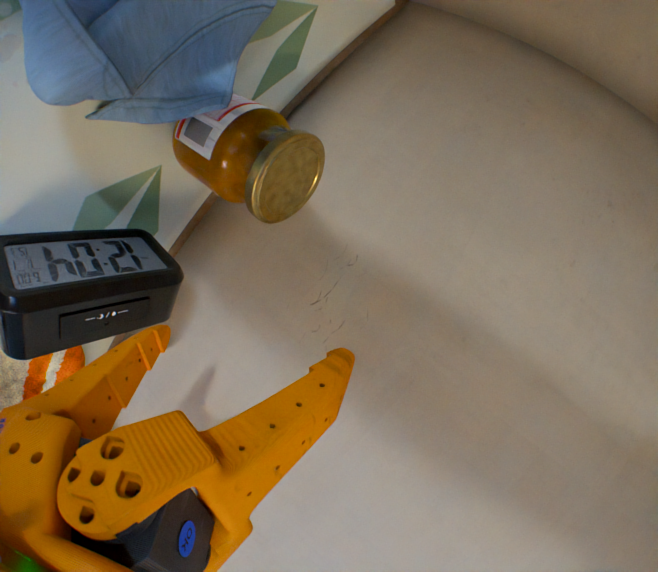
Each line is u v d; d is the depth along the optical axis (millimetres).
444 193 250
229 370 268
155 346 113
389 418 230
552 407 200
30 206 143
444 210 248
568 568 162
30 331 121
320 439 239
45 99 96
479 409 214
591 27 180
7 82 90
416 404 227
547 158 232
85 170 164
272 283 272
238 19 160
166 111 176
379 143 272
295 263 270
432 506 208
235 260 285
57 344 141
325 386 86
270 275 274
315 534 224
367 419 234
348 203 269
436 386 226
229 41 176
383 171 266
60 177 151
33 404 64
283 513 233
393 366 236
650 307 188
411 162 262
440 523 203
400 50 288
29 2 61
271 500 238
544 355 209
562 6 184
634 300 193
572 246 216
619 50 177
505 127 246
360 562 210
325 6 217
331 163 280
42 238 152
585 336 202
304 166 193
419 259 246
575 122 229
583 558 160
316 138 184
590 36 190
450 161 253
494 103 252
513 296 223
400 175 262
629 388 183
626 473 168
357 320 249
